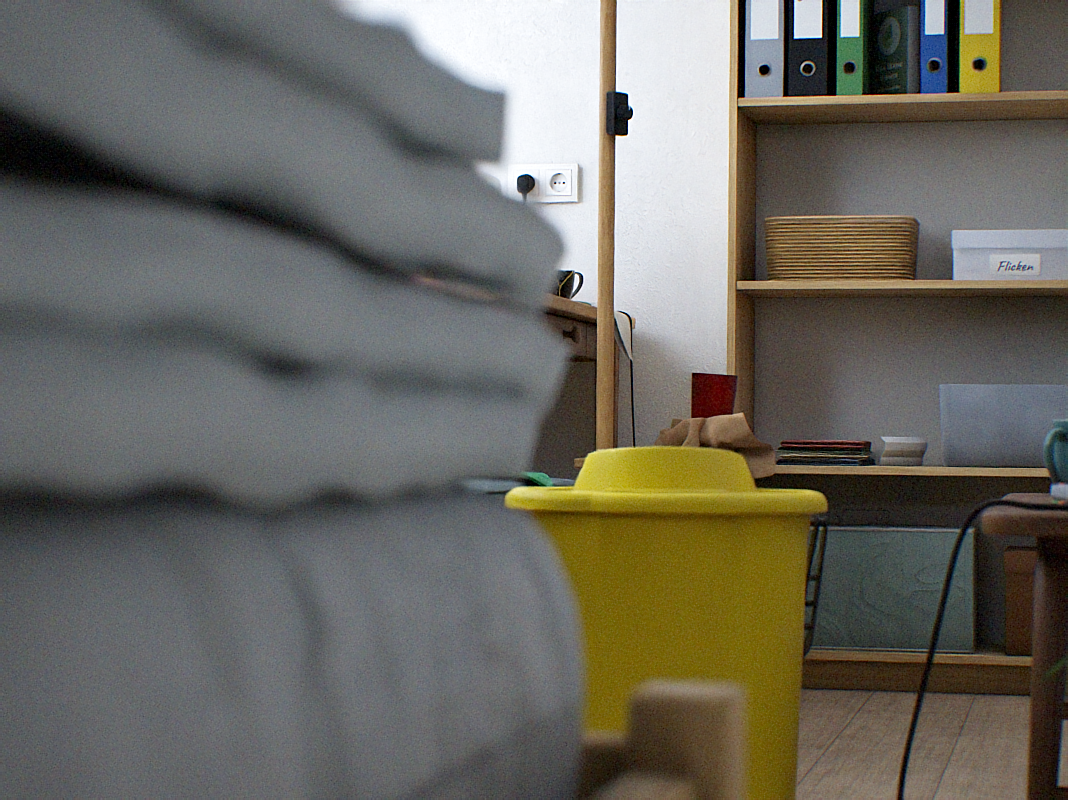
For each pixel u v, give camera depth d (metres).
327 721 0.573
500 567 0.772
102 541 0.486
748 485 2.485
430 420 0.706
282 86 0.557
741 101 4.678
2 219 0.416
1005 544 4.833
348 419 0.625
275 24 0.570
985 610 4.840
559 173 5.073
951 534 4.608
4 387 0.426
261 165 0.570
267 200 0.585
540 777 0.799
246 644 0.529
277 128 0.567
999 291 4.660
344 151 0.623
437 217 0.726
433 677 0.668
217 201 0.733
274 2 0.563
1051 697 2.262
